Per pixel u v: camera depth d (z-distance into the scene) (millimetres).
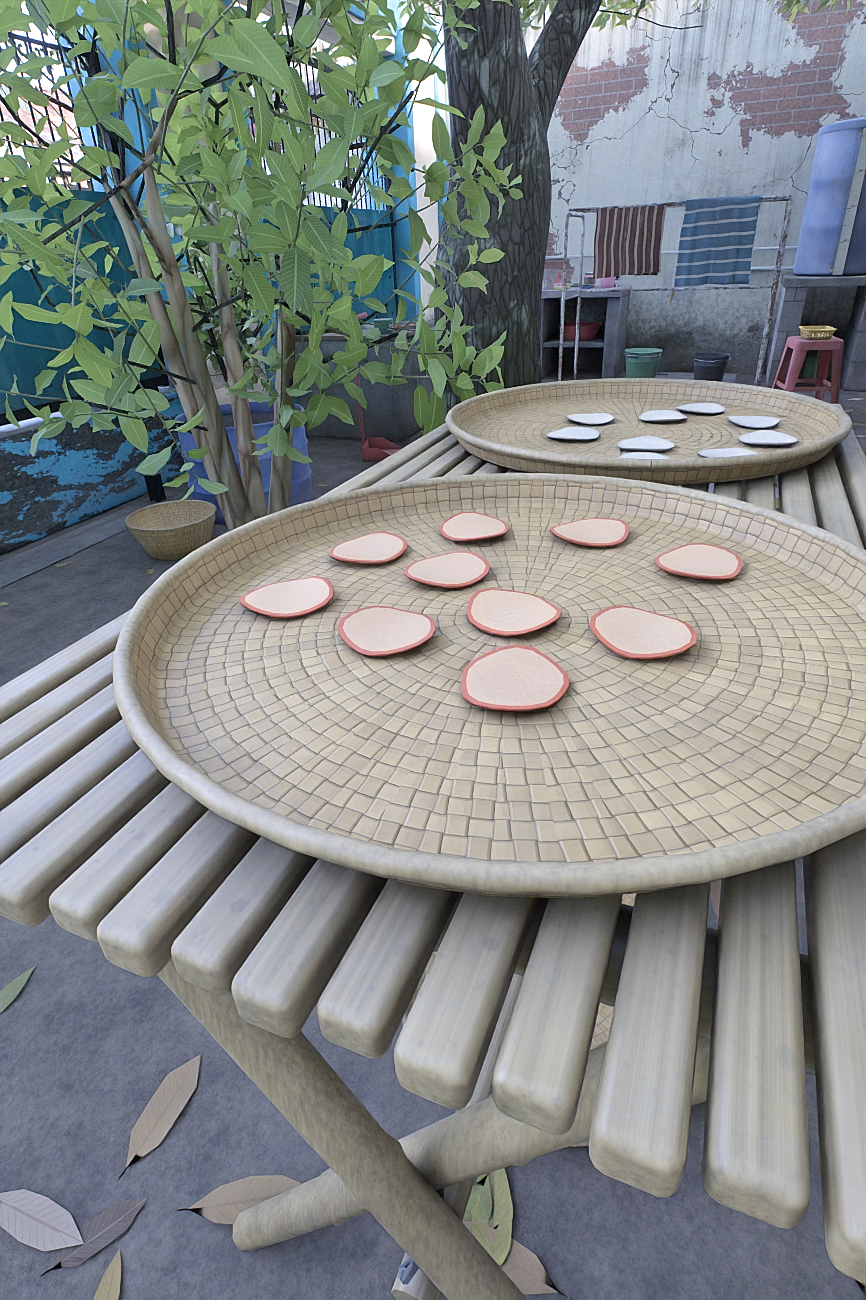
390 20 1537
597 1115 208
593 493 659
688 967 247
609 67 5168
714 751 344
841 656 416
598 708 381
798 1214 190
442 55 5507
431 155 5713
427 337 1364
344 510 646
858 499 677
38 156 1467
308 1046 454
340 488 775
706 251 3543
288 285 1161
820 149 4580
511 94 2664
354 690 407
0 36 1080
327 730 374
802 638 437
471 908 273
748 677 401
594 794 321
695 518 608
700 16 4838
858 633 439
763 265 5382
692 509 609
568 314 6094
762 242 5315
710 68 4950
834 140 4460
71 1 948
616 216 3786
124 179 1105
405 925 270
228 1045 425
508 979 258
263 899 285
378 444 4031
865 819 263
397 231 5555
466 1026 232
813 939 265
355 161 1852
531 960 257
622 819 307
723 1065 220
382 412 4143
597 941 261
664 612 475
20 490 2836
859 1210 183
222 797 286
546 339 5909
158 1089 961
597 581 524
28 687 433
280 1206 704
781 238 3727
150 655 432
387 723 377
